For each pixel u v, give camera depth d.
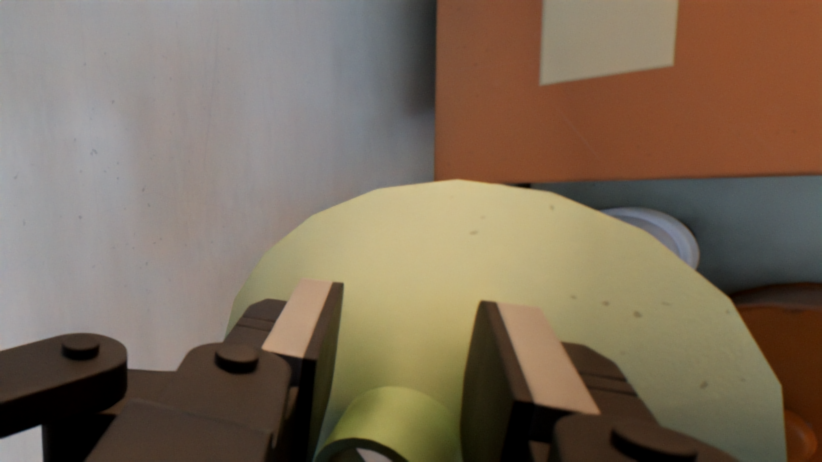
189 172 0.238
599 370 0.070
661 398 0.088
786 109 0.170
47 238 0.207
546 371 0.063
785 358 0.228
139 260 0.227
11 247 0.200
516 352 0.068
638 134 0.198
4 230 0.199
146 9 0.224
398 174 0.308
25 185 0.202
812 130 0.166
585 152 0.211
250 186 0.255
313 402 0.071
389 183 0.305
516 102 0.227
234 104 0.248
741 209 0.279
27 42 0.200
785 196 0.266
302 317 0.081
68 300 0.212
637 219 0.273
